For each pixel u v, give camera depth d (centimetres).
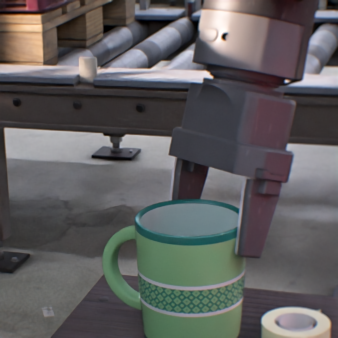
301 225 289.0
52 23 264.2
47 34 261.6
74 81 244.9
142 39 338.2
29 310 242.2
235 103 77.6
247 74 77.8
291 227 287.8
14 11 260.8
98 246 279.7
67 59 277.7
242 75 77.9
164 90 237.8
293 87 226.5
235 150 76.6
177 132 83.4
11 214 307.4
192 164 84.5
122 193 322.2
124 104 241.9
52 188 329.7
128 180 334.6
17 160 361.4
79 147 374.3
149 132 241.5
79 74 247.9
